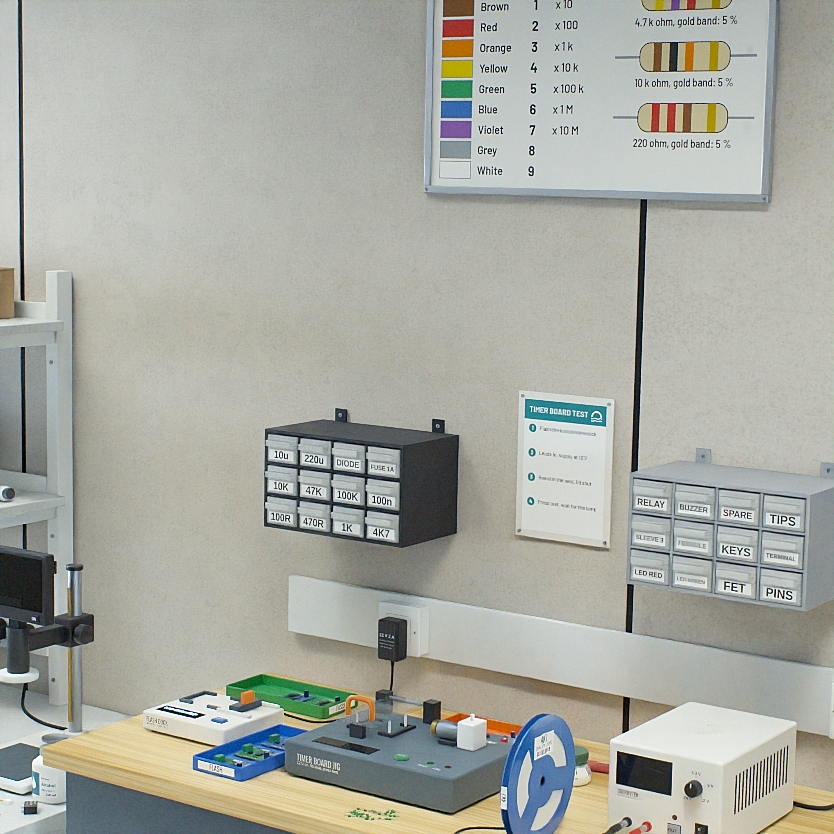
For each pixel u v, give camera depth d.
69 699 3.361
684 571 2.794
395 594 3.225
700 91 2.823
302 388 3.317
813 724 2.813
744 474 2.788
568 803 2.745
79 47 3.536
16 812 3.075
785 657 2.847
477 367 3.107
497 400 3.092
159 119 3.443
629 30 2.879
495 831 2.624
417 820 2.662
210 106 3.372
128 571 3.597
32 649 3.257
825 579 2.698
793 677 2.824
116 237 3.530
